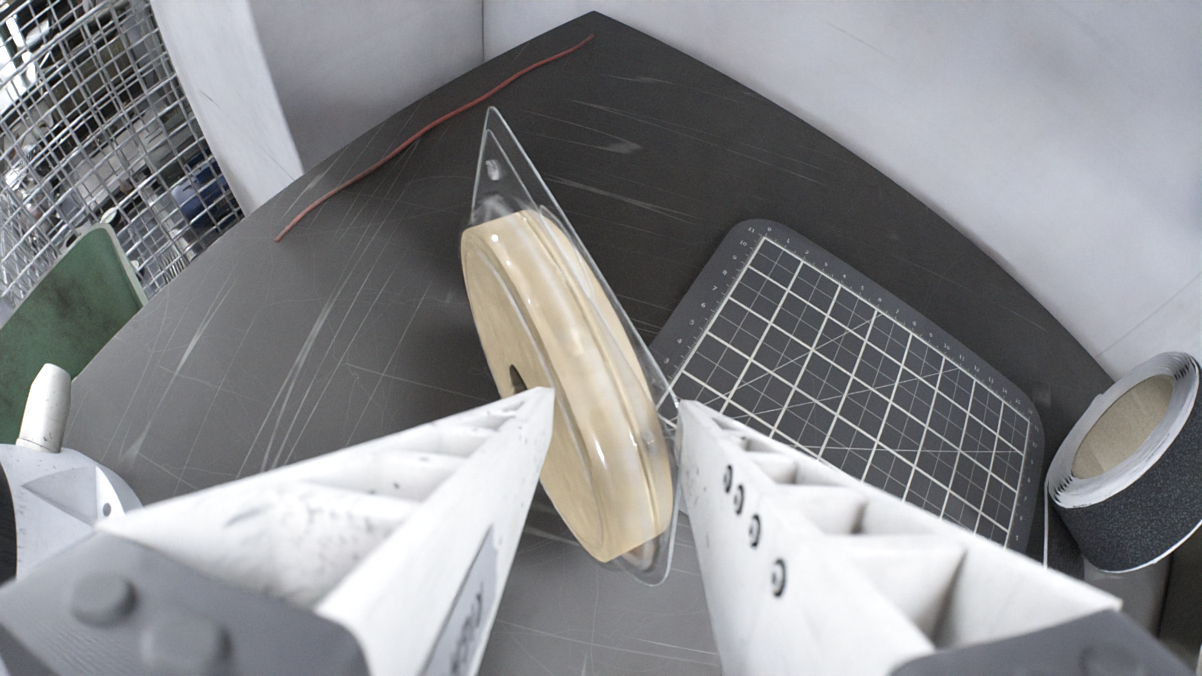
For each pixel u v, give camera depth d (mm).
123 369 214
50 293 563
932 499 228
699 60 405
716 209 303
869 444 239
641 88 354
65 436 190
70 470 148
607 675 183
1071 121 230
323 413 221
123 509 164
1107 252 259
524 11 481
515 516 73
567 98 339
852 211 320
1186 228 194
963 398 258
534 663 183
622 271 274
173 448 201
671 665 187
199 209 965
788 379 251
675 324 259
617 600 198
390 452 55
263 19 319
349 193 282
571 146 316
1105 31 173
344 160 294
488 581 53
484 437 68
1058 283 306
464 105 327
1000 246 329
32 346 555
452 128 315
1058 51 208
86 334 650
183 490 193
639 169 312
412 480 54
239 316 238
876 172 345
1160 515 139
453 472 53
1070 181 255
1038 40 214
